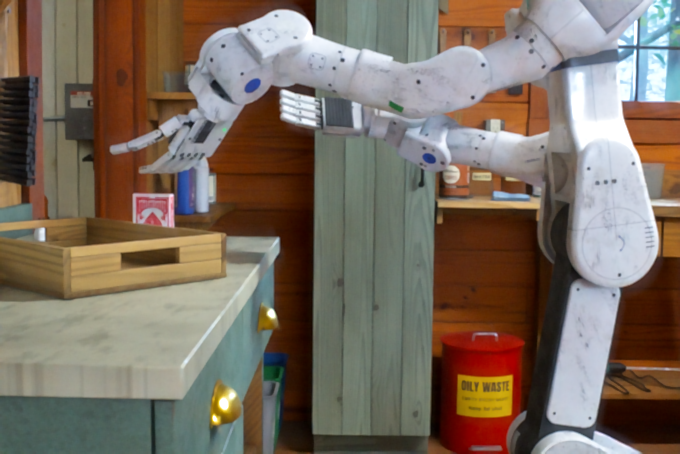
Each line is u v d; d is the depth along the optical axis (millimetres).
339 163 3052
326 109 1876
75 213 3496
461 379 3181
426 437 3186
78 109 3379
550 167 1758
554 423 1678
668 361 3520
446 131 1889
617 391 3171
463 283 3502
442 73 1396
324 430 3137
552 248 1767
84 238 1480
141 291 1155
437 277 3501
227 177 3476
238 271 1332
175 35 3279
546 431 1685
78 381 789
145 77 2744
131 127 2677
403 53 3016
